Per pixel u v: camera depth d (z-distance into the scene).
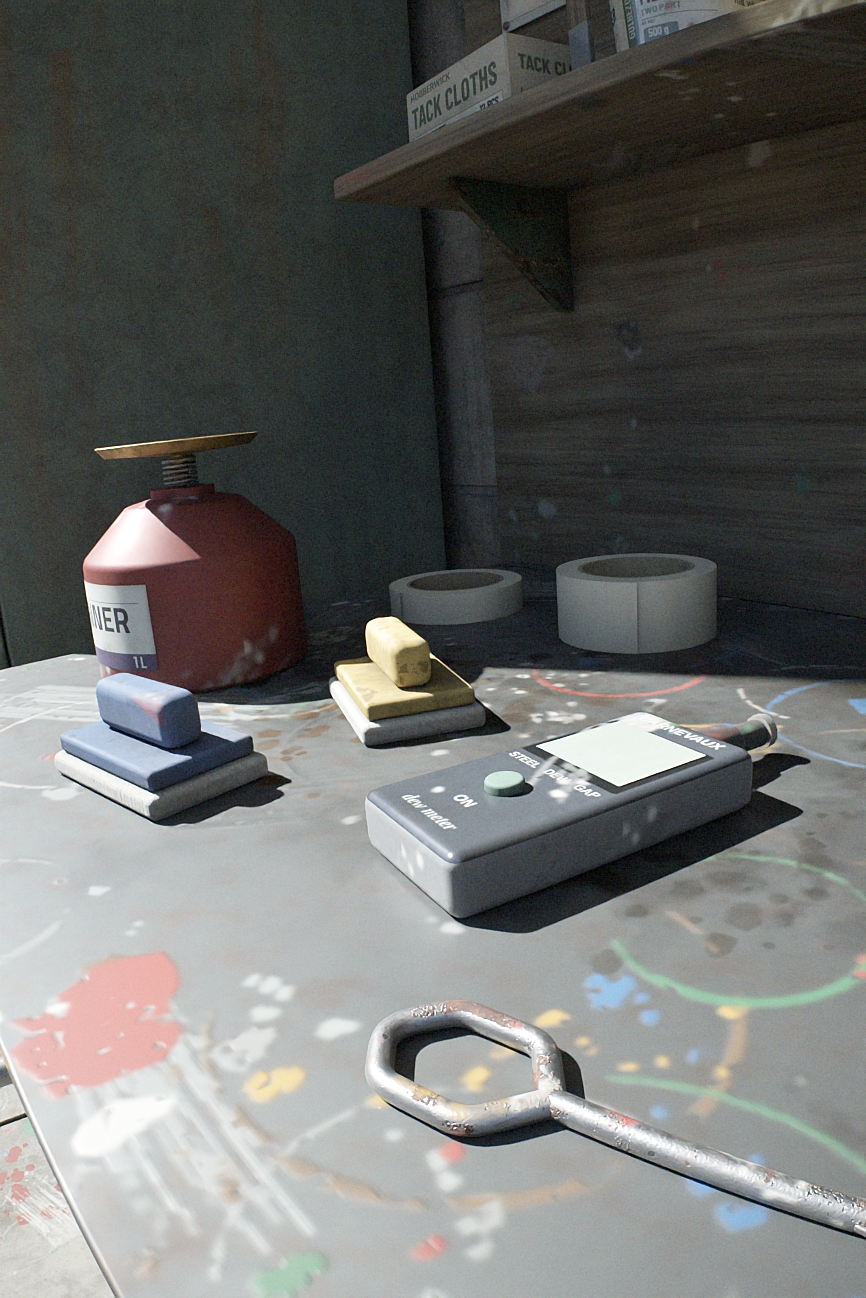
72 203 0.704
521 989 0.243
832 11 0.352
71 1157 0.181
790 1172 0.167
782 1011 0.221
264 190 0.815
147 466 0.798
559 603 0.612
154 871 0.323
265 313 0.843
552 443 0.831
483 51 0.585
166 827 0.361
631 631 0.567
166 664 0.539
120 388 0.768
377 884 0.307
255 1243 0.158
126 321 0.759
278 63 0.793
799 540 0.645
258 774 0.405
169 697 0.385
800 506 0.638
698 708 0.461
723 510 0.695
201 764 0.384
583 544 0.828
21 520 0.733
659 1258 0.149
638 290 0.709
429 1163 0.181
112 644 0.548
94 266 0.730
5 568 0.731
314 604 0.796
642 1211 0.162
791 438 0.631
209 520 0.548
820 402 0.604
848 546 0.613
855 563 0.612
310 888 0.307
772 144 0.576
